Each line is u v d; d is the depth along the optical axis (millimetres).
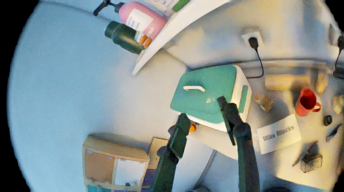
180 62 784
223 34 363
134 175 496
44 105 198
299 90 208
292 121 168
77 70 358
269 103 294
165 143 762
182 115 155
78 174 336
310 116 147
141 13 153
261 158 274
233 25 289
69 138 337
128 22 164
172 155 100
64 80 304
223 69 358
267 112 325
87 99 426
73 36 275
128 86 579
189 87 432
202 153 1104
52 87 242
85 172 301
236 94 302
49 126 225
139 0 265
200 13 86
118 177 430
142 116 656
